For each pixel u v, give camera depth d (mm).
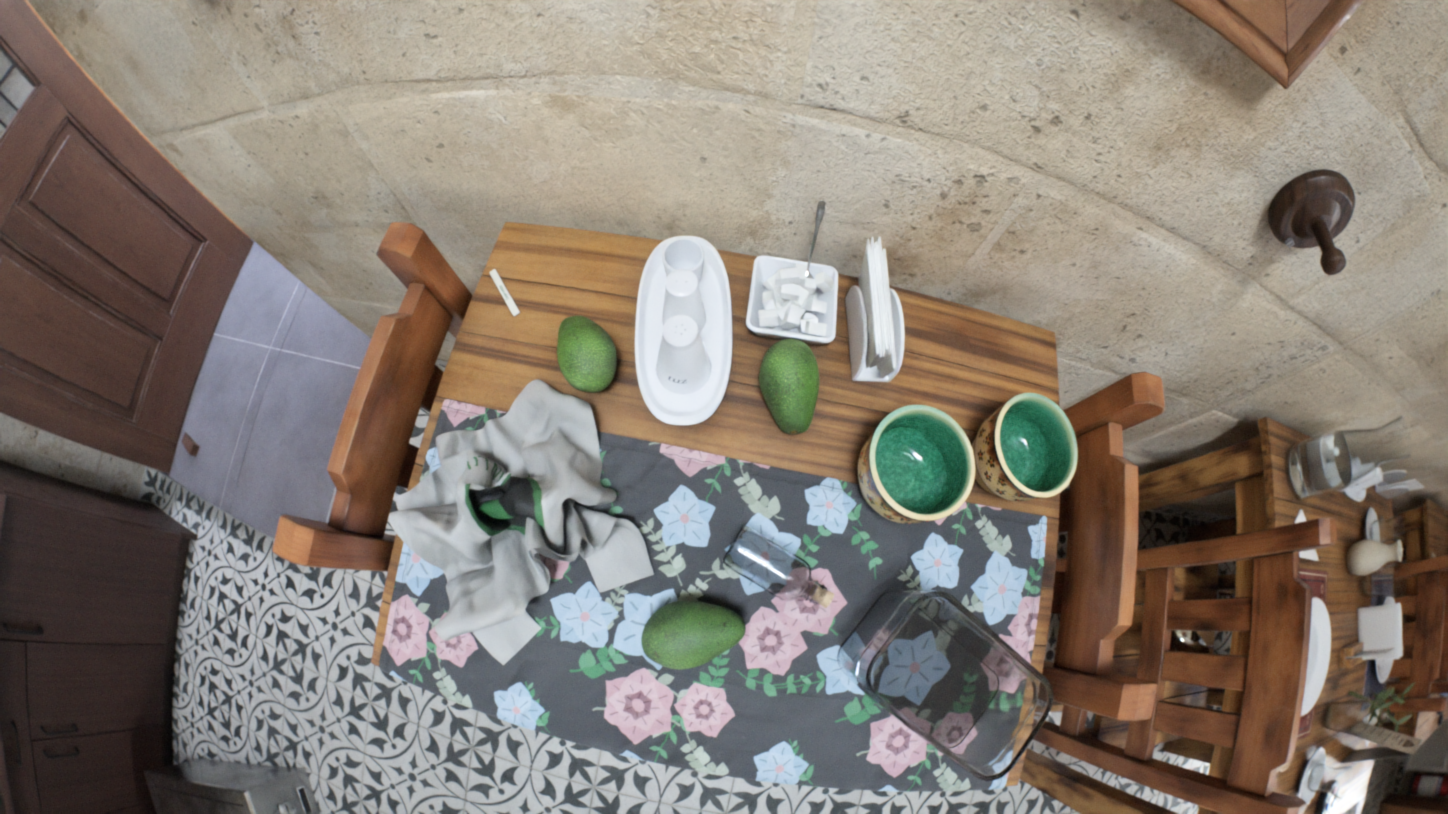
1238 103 196
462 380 496
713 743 400
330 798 929
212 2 224
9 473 451
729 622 390
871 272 421
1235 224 293
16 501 414
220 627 1047
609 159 463
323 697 1025
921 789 383
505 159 478
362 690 1044
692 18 299
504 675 412
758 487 470
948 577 447
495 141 452
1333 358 356
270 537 1068
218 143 432
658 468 473
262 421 1166
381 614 422
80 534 632
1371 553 377
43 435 631
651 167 467
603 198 526
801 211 489
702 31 309
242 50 294
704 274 530
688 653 374
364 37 312
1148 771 465
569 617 431
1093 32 216
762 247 563
